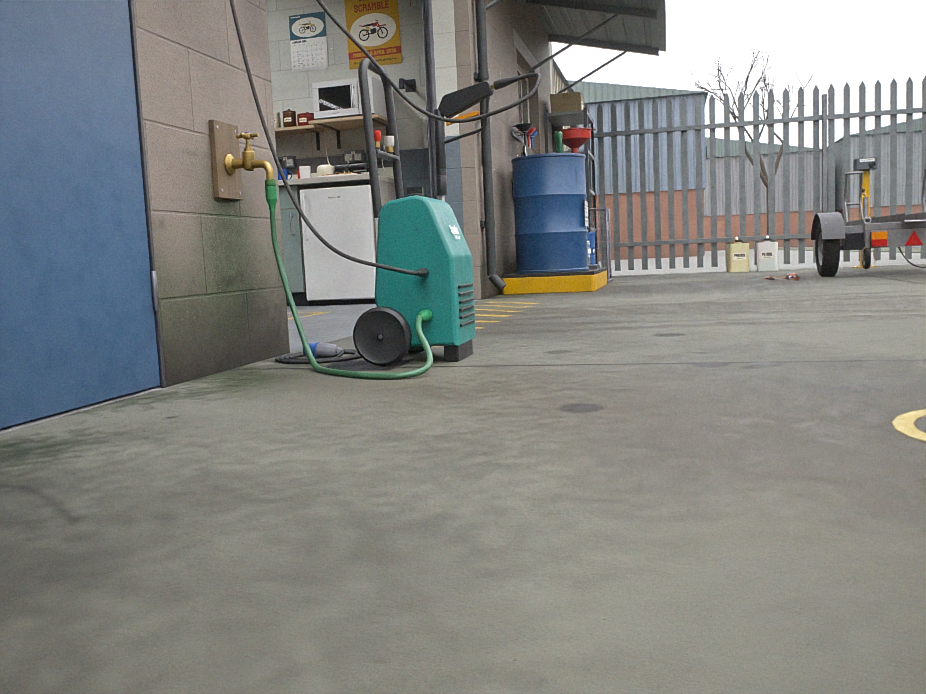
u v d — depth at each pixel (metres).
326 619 0.695
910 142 8.598
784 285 5.720
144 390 2.069
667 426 1.384
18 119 1.663
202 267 2.313
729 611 0.673
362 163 5.961
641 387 1.786
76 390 1.816
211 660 0.631
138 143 2.045
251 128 2.600
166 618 0.711
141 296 2.047
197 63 2.304
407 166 6.252
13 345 1.642
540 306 4.684
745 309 3.779
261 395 1.925
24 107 1.680
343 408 1.702
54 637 0.683
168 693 0.584
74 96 1.824
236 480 1.165
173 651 0.648
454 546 0.857
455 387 1.908
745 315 3.461
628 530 0.880
